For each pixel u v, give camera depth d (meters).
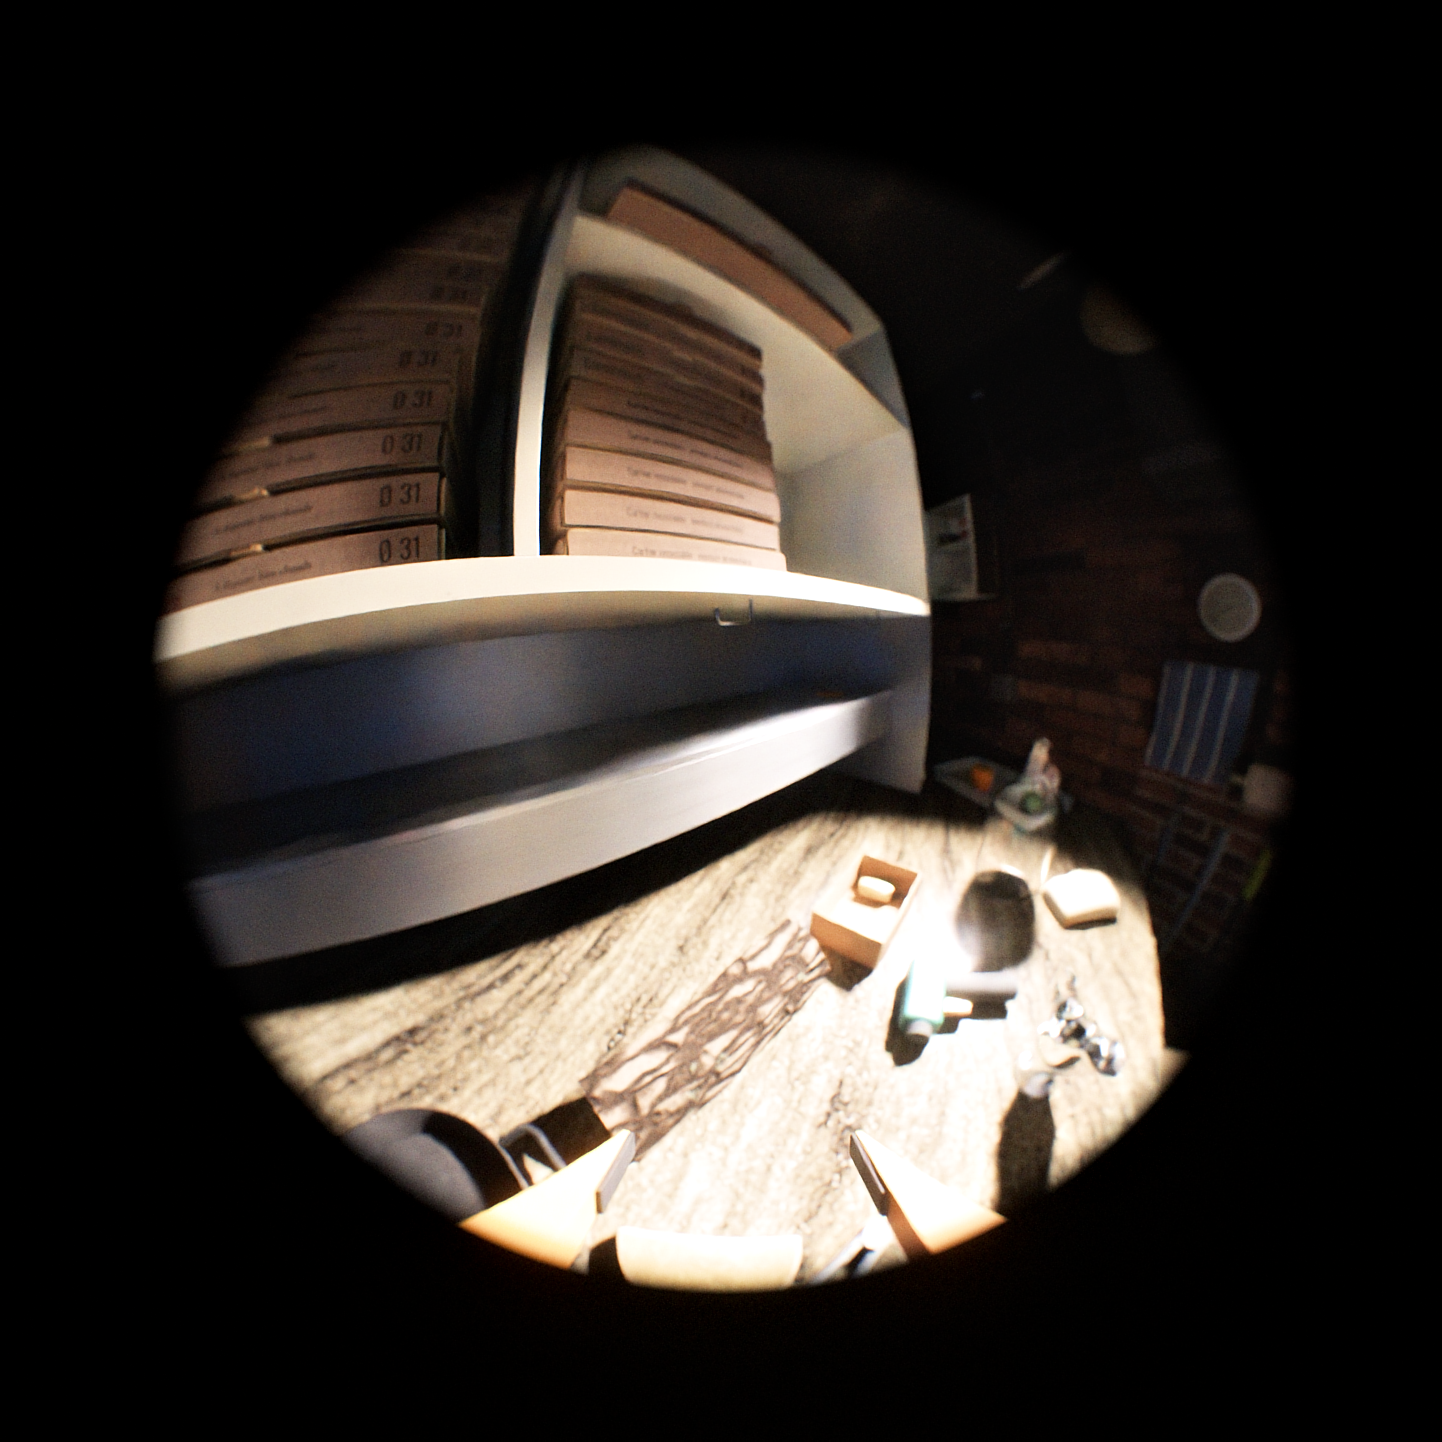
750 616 0.371
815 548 0.881
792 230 0.293
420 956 0.322
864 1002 0.297
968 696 0.988
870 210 0.212
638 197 0.110
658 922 0.463
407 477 0.146
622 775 0.372
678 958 0.393
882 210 0.205
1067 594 0.579
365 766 0.366
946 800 0.739
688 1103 0.186
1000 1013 0.226
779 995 0.287
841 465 0.744
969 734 0.995
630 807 0.383
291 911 0.136
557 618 0.368
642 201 0.115
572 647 0.584
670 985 0.348
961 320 0.454
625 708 0.670
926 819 0.674
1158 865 0.338
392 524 0.153
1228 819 0.202
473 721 0.485
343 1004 0.191
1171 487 0.224
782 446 0.705
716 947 0.412
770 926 0.445
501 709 0.515
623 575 0.245
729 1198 0.107
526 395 0.165
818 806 0.802
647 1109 0.167
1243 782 0.189
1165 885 0.324
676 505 0.317
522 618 0.317
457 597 0.172
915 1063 0.207
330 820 0.220
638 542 0.291
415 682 0.414
